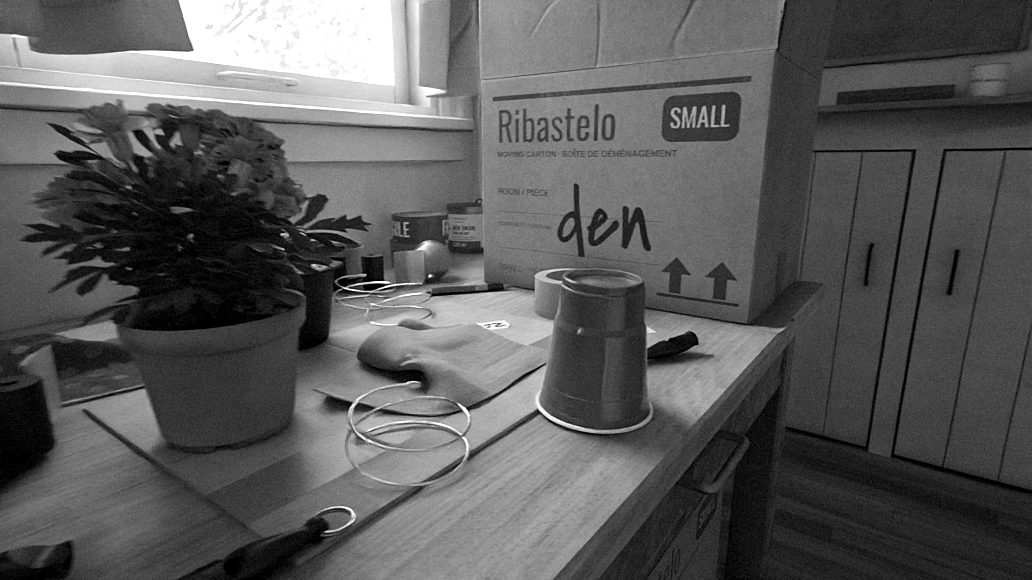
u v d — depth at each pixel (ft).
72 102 2.210
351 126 3.339
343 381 1.630
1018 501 5.135
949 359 5.402
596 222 2.513
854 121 5.485
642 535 1.493
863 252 5.654
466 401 1.469
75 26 2.116
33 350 1.689
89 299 2.438
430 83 3.243
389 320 2.258
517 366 1.731
